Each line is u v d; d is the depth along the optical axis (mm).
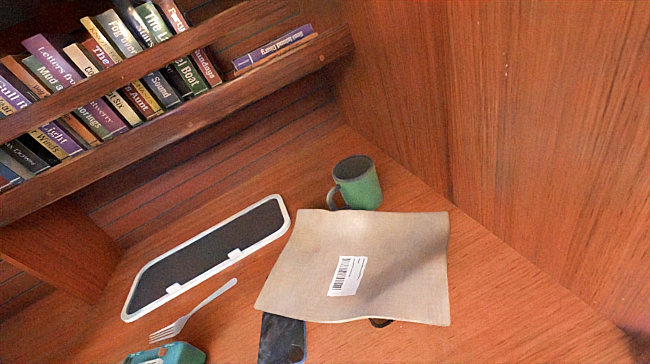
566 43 171
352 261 406
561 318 261
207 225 678
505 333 268
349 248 429
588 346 239
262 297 410
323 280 395
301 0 653
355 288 355
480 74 247
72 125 460
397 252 380
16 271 677
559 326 257
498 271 317
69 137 451
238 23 419
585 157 195
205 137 725
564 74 181
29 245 527
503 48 213
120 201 704
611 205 194
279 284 416
